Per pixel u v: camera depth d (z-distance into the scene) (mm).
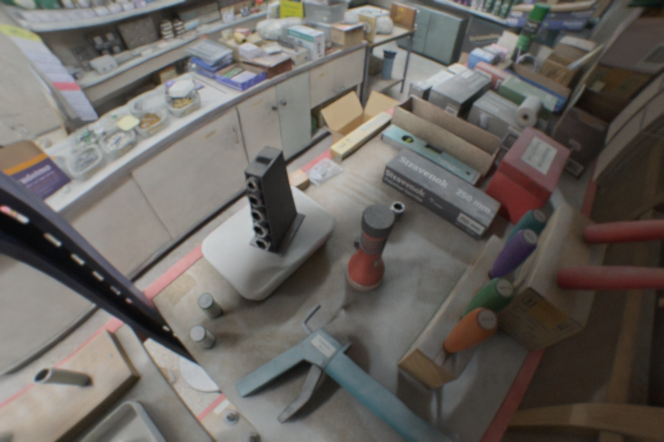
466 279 391
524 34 1000
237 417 1028
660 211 736
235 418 1025
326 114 2140
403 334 460
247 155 1967
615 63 704
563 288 350
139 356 418
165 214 1698
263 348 442
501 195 568
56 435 324
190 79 1762
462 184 577
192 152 1603
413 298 494
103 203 1316
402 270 524
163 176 1535
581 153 637
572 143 641
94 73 1883
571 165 675
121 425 355
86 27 1866
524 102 676
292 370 425
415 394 408
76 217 1224
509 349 443
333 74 2122
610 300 705
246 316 469
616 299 682
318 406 397
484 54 959
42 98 1902
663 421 394
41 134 2009
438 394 407
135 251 1663
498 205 551
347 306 485
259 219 421
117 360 383
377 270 467
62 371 322
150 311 450
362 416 390
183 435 359
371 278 470
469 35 3241
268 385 411
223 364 424
